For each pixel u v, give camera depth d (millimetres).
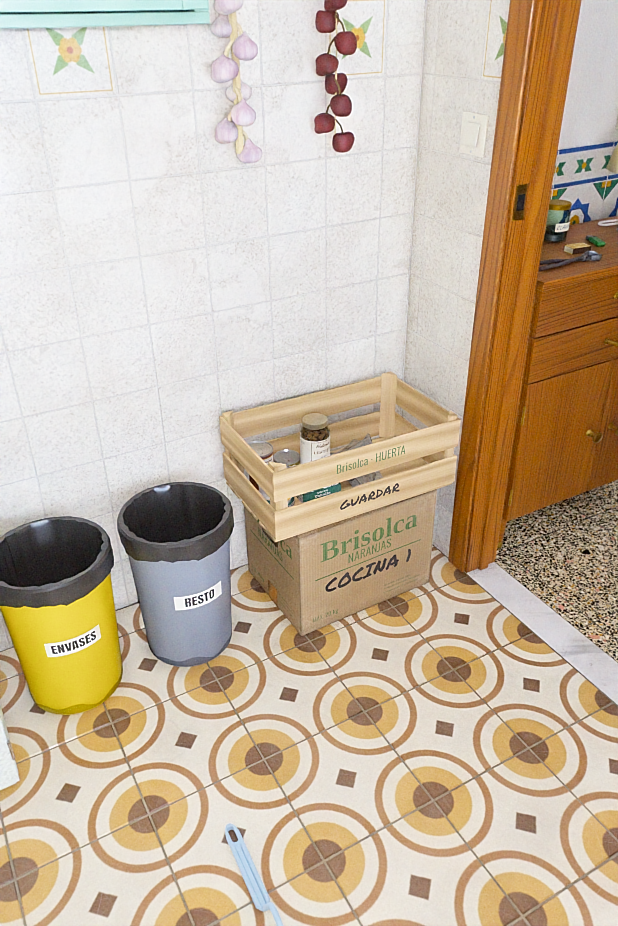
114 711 1720
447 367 1931
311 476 1687
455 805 1513
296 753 1618
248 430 1911
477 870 1403
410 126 1776
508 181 1571
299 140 1659
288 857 1427
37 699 1712
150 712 1715
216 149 1580
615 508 2363
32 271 1513
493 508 2017
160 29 1431
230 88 1475
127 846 1451
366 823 1482
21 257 1491
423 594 2040
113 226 1549
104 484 1811
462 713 1701
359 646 1878
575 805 1512
